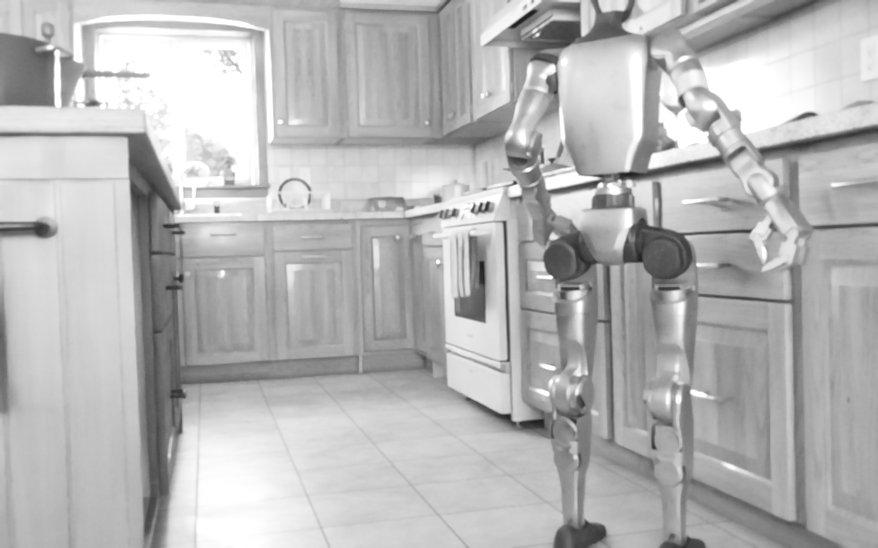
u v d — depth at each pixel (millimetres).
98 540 1327
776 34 2700
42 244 1300
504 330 3296
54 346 1307
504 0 4132
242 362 4787
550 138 4471
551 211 2115
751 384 1898
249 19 5038
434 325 4523
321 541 2092
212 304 4722
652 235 1844
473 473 2681
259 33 5336
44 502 1307
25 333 1296
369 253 4958
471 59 4662
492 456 2892
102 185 1320
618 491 2436
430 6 5287
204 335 4715
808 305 1707
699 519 2168
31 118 1264
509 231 3292
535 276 3115
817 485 1701
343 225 4897
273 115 5082
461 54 4839
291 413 3792
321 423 3547
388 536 2113
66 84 1790
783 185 1772
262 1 5039
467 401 3952
